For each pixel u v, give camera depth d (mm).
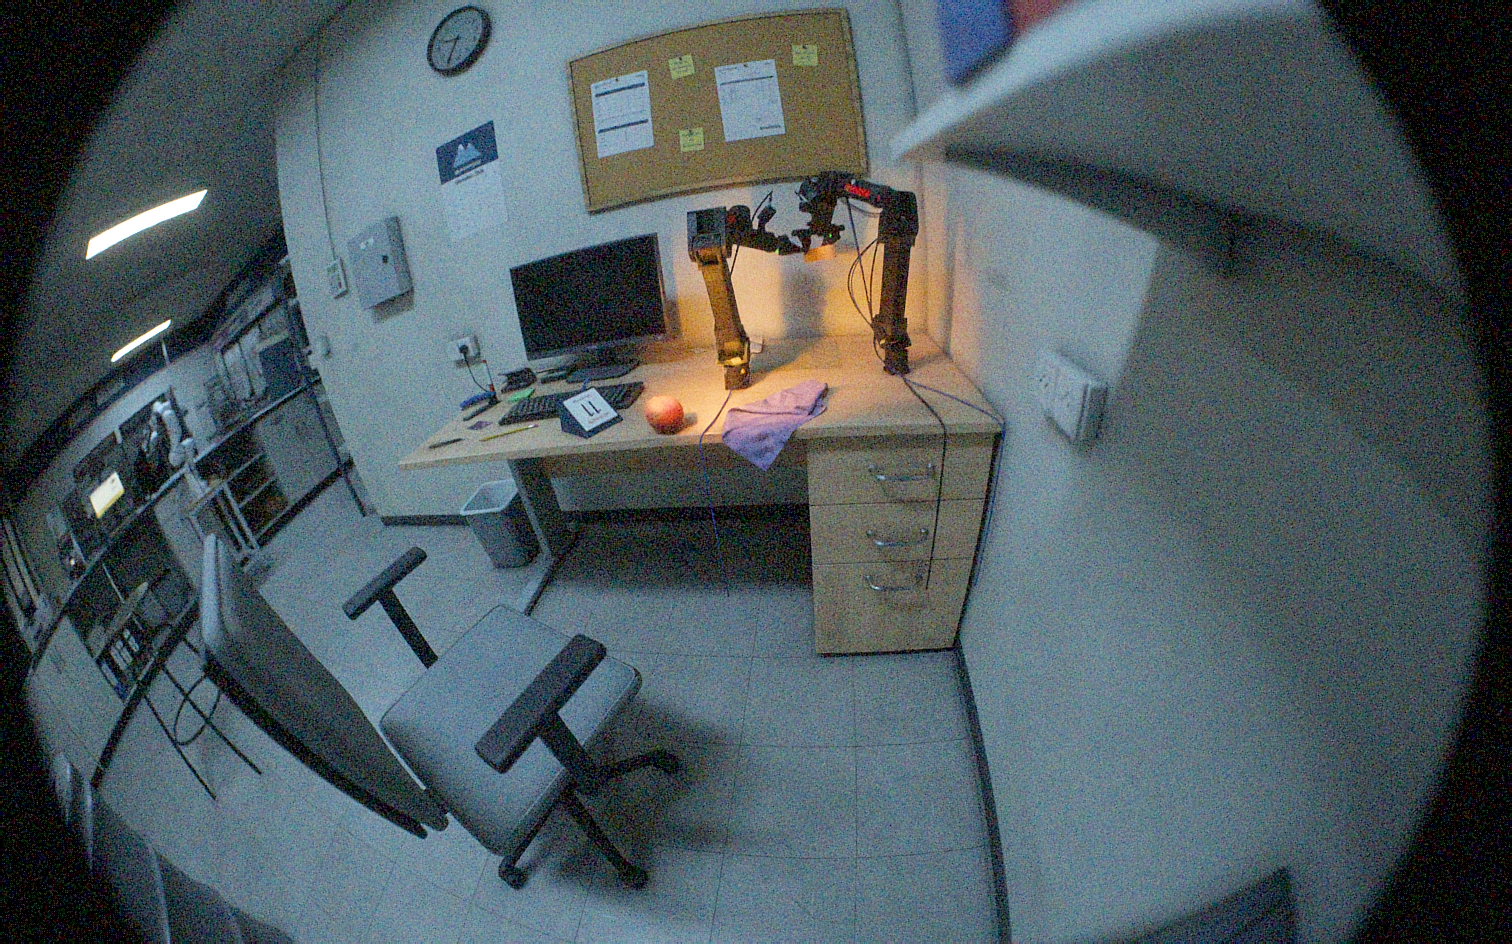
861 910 718
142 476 2032
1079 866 421
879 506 1029
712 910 755
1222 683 256
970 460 940
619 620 1563
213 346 3824
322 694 422
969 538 1046
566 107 1165
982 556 1010
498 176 1303
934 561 1094
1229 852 167
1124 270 395
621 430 1035
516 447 1047
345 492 2927
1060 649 626
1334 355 124
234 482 2392
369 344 1709
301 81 885
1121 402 455
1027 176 242
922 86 954
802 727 1149
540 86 1114
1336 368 124
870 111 1112
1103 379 491
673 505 1997
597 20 973
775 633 1444
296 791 867
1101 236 424
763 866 839
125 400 2232
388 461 2077
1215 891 158
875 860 813
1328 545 145
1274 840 118
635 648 1449
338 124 1089
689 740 1150
